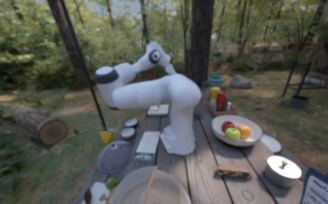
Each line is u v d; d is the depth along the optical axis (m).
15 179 1.331
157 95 0.504
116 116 2.619
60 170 1.509
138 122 1.529
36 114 2.089
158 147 0.703
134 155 0.659
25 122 1.925
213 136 0.746
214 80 1.064
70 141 1.999
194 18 3.134
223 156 0.612
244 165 0.559
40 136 1.791
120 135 1.327
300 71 4.528
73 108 3.195
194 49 3.412
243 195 0.453
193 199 0.455
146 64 0.847
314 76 2.491
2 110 2.724
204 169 0.558
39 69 5.532
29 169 1.563
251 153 0.614
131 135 1.240
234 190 0.470
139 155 0.655
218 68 5.995
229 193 0.466
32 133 1.814
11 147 1.981
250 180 0.498
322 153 1.420
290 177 0.435
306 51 7.402
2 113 2.722
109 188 0.796
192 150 0.656
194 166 0.576
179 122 0.577
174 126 0.605
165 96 0.574
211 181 0.508
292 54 7.227
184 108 0.487
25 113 2.200
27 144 2.017
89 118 2.639
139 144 0.730
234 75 4.639
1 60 4.655
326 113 2.100
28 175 1.484
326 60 3.814
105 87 0.524
